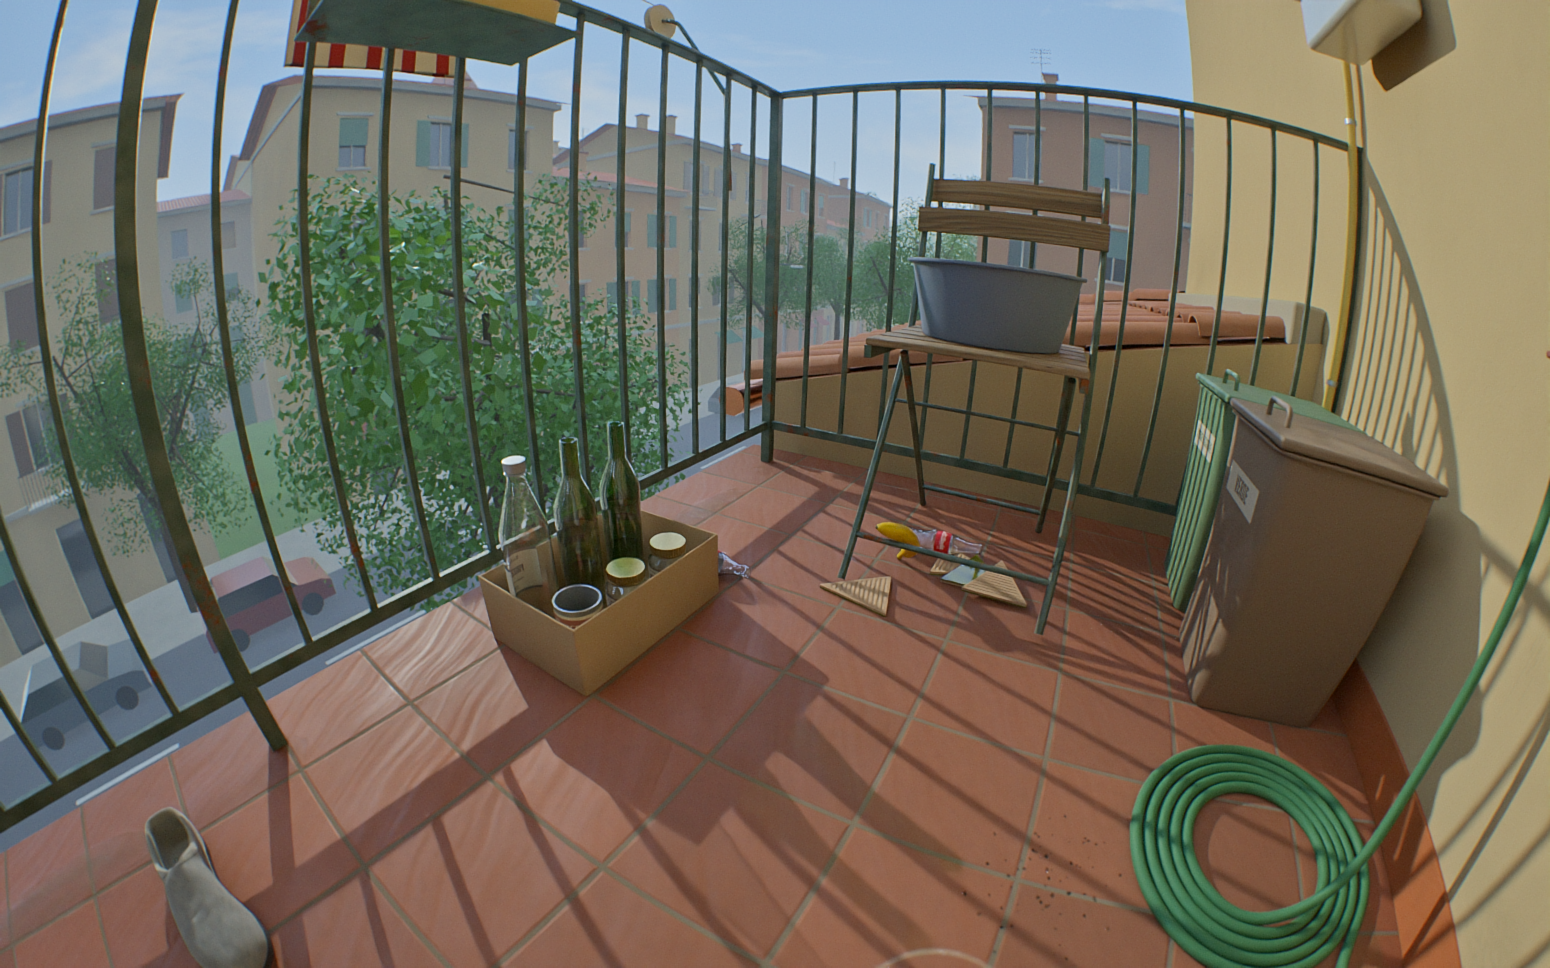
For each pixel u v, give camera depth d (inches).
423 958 13.38
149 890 9.88
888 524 39.64
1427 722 12.84
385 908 14.91
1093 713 27.04
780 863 19.85
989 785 23.26
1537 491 7.67
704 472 61.33
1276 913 11.69
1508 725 6.67
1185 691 27.48
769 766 25.04
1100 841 19.09
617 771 24.21
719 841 20.85
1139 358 45.46
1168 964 12.39
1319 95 27.57
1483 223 10.16
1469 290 12.68
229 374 17.54
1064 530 34.88
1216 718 24.78
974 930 16.15
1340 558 18.95
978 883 18.23
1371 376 25.43
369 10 14.23
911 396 41.27
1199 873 15.48
